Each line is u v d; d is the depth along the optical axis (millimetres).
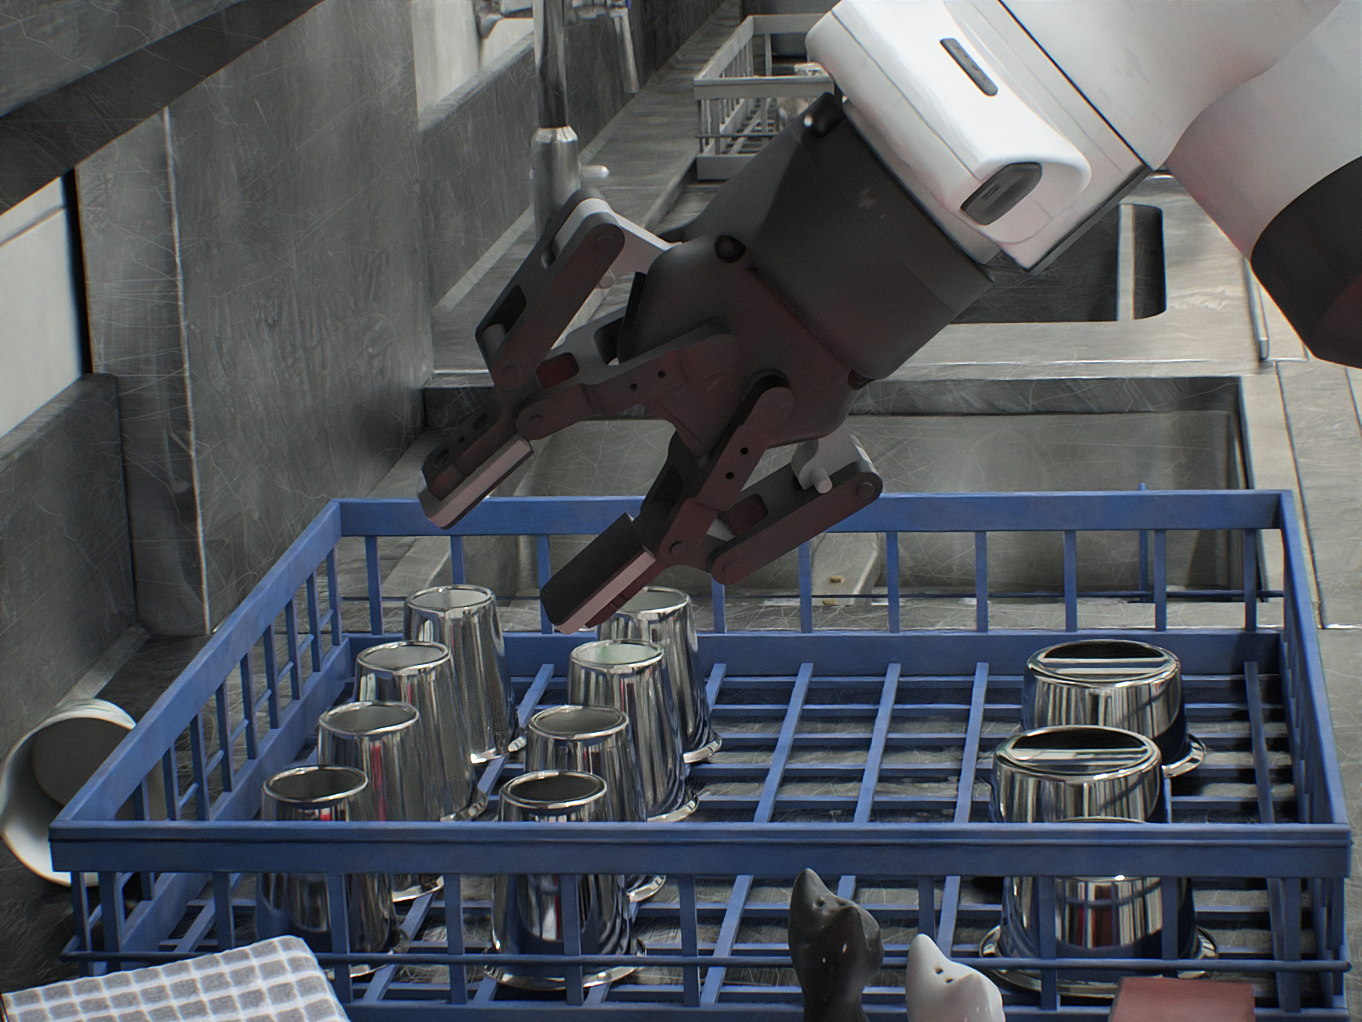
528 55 3219
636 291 1024
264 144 2084
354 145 2323
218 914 1359
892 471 2505
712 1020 1344
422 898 1514
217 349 1973
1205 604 1921
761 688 1808
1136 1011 1253
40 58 905
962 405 2492
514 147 3143
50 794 1657
